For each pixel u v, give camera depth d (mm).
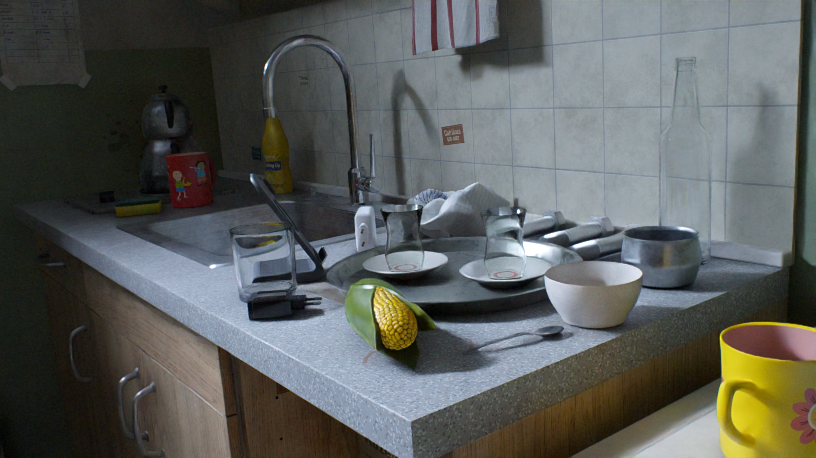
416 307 693
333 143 1761
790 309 945
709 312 819
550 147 1213
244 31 2039
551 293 754
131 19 2118
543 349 700
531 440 660
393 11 1487
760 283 882
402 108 1518
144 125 1881
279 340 773
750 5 910
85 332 1687
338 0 1639
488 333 753
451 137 1408
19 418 2061
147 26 2147
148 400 1344
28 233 2020
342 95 1693
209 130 2298
